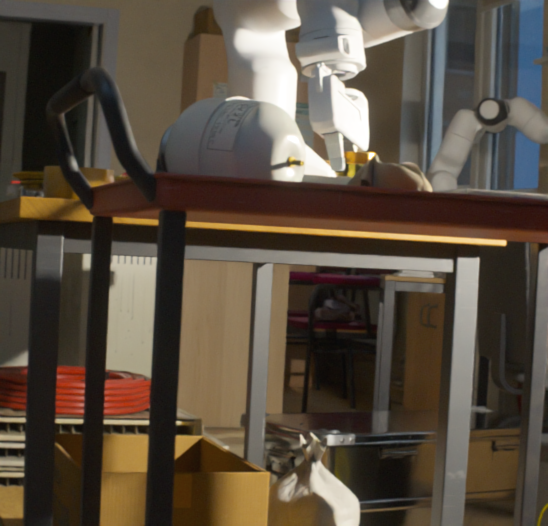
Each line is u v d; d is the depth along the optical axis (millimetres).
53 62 11055
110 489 1983
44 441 1864
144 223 1873
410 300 6232
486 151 6570
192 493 2023
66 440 2353
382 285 4886
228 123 1498
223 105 1530
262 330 3106
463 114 4832
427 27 1818
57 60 11065
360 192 1371
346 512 2206
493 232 1502
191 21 7977
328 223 1501
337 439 3078
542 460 2897
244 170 1487
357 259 2006
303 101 7753
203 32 7719
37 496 1862
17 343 3871
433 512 2078
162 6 7922
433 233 1715
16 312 3869
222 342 5750
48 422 1866
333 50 1736
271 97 2077
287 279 5826
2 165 10942
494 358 3968
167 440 1321
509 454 3375
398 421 3414
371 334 6279
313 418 3394
